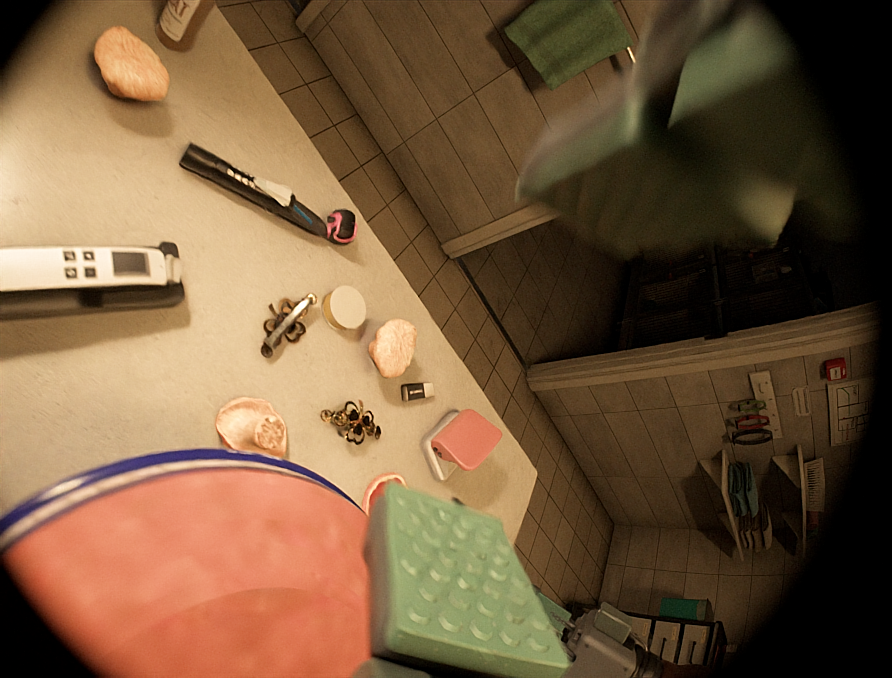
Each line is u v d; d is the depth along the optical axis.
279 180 0.550
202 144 0.480
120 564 0.144
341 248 0.601
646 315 3.474
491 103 1.582
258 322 0.486
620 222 0.061
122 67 0.371
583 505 2.622
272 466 0.224
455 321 2.068
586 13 1.167
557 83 1.343
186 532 0.165
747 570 2.105
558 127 0.062
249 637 0.161
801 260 3.038
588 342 3.213
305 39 1.750
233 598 0.161
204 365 0.432
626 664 0.341
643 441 2.277
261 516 0.190
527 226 1.834
